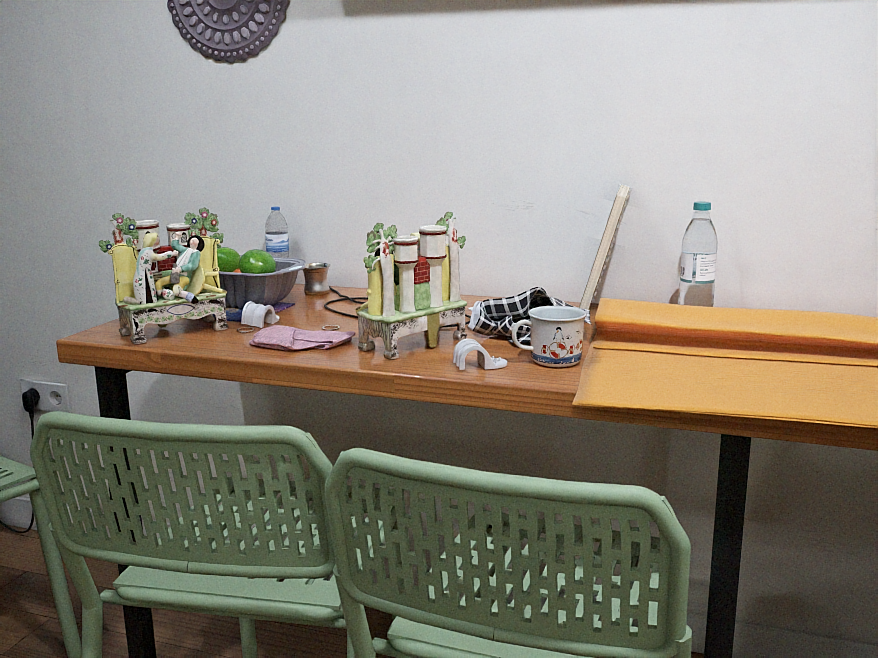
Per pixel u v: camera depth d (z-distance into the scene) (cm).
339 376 134.7
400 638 117.7
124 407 158.3
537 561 95.3
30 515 240.2
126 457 159.9
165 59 193.0
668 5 157.2
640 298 171.9
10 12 203.1
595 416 122.8
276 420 207.2
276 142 189.2
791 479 171.0
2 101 210.2
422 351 142.7
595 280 155.2
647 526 90.1
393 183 182.8
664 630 95.8
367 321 139.5
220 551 115.1
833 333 135.8
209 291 157.1
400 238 139.2
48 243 216.3
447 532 97.8
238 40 184.7
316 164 187.4
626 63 161.9
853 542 170.2
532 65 167.5
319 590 128.6
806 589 175.5
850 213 155.9
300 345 144.4
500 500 93.2
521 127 171.2
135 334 147.7
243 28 183.5
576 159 169.2
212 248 157.3
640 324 140.9
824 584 174.1
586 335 151.2
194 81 192.0
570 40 164.1
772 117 156.2
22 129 210.3
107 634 194.0
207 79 190.8
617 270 172.0
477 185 177.0
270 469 108.9
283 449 107.2
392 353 137.9
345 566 108.0
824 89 152.4
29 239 217.9
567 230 173.3
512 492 91.4
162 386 215.8
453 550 98.7
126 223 148.3
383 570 105.7
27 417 233.1
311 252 193.1
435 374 130.9
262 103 188.0
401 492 98.1
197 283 152.8
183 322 162.6
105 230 209.7
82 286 216.2
